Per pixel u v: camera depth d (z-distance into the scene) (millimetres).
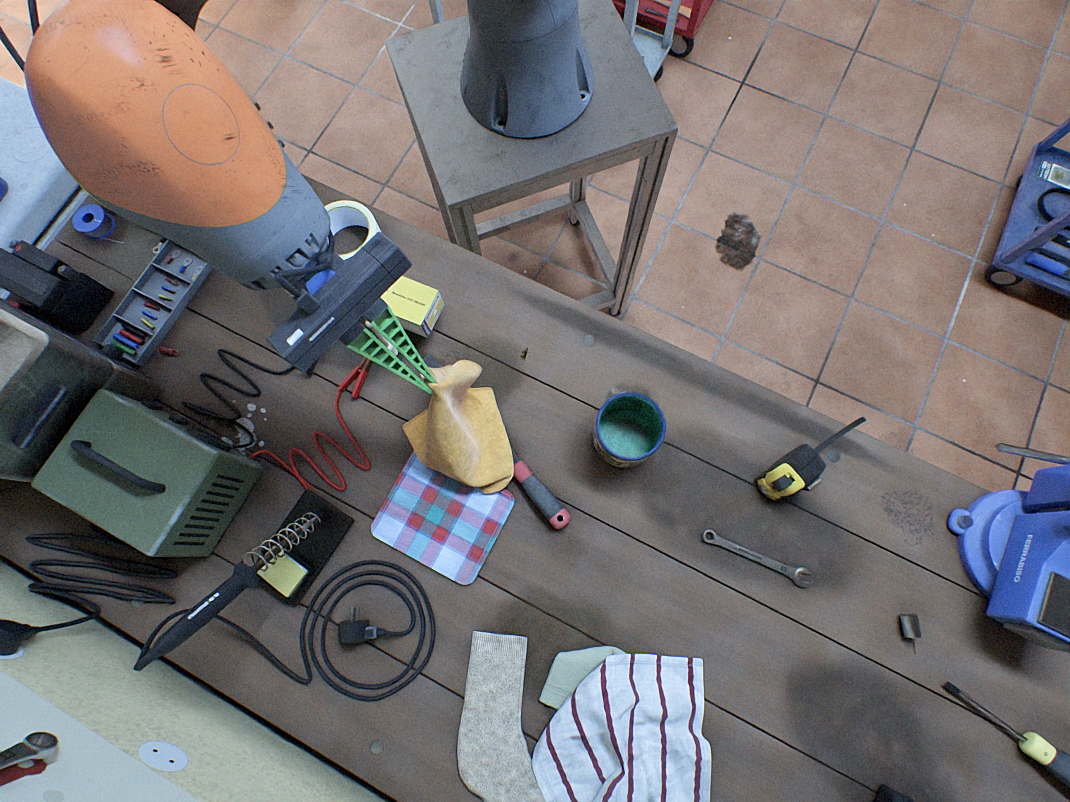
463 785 692
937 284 1813
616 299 1675
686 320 1800
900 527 758
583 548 759
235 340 845
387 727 710
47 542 773
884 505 766
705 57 2053
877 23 2077
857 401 1724
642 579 748
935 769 686
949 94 1993
